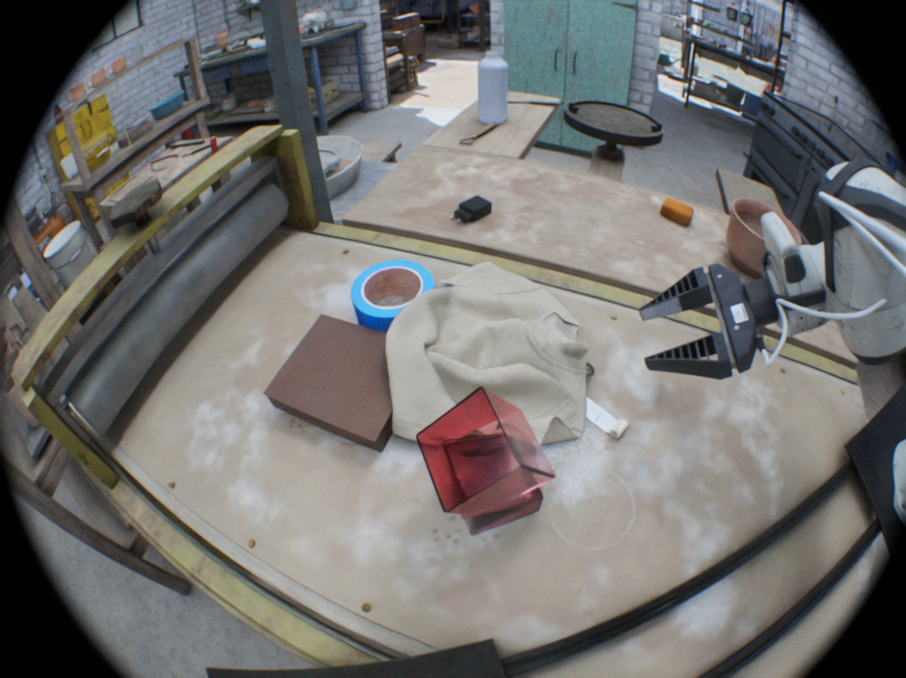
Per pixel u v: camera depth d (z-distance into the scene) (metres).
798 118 1.358
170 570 1.046
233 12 2.693
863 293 0.233
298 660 0.916
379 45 3.003
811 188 1.381
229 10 2.848
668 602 0.335
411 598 0.371
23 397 0.288
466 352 0.535
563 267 0.744
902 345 0.216
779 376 0.523
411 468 0.465
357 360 0.522
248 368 0.558
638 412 0.501
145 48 2.579
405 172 0.973
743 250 0.692
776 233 0.320
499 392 0.503
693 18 3.376
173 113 1.736
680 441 0.472
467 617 0.358
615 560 0.387
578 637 0.321
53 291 0.511
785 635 0.286
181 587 0.971
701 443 0.467
